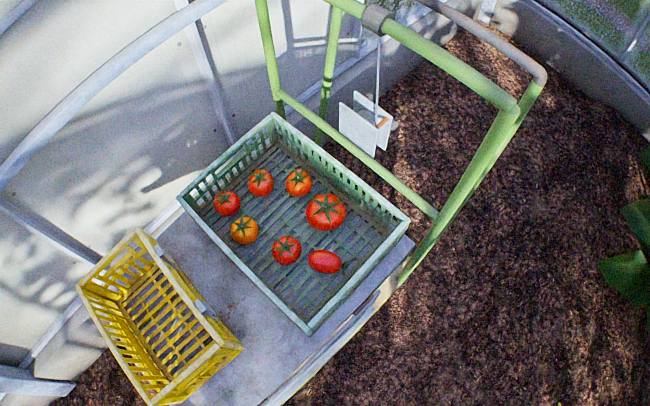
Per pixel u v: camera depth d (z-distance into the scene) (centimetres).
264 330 76.5
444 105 176.5
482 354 121.2
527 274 133.1
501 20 197.5
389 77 171.5
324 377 127.6
